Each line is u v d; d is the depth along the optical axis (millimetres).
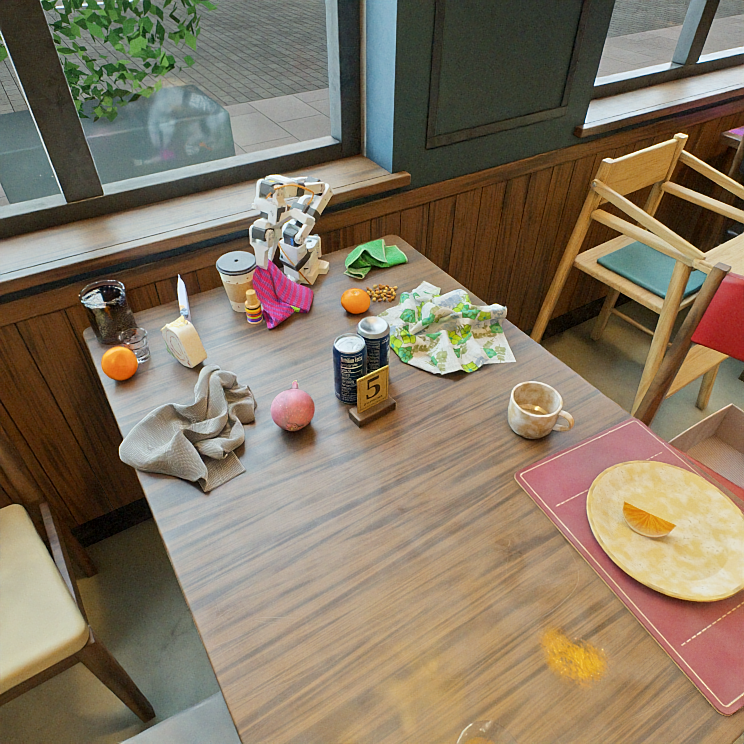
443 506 857
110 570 1579
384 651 701
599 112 1790
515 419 939
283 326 1181
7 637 994
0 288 1075
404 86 1316
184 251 1264
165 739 881
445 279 1314
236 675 680
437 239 1664
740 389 2128
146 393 1033
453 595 755
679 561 780
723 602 744
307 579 770
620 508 843
